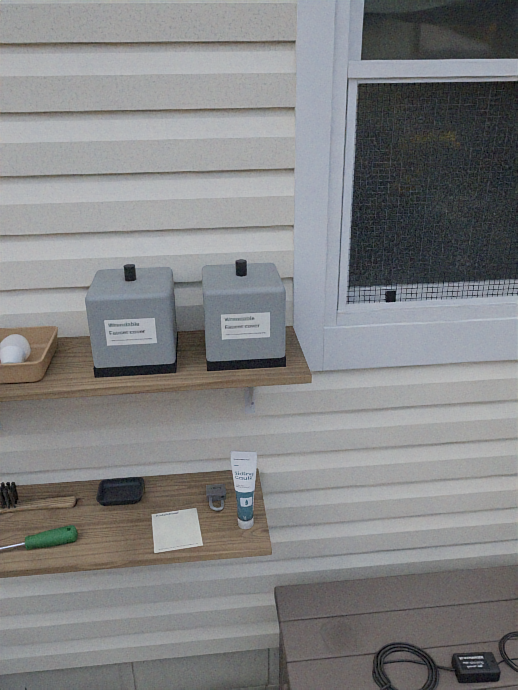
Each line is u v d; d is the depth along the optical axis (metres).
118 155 1.174
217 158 1.195
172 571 1.644
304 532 1.630
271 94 1.156
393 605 1.501
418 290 1.425
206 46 1.121
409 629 1.437
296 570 1.679
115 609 1.678
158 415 1.425
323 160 1.214
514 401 1.528
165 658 1.804
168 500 1.407
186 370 1.168
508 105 2.886
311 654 1.379
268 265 1.228
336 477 1.556
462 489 1.621
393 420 1.505
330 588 1.551
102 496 1.414
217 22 1.096
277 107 1.174
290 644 1.403
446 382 1.470
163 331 1.120
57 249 1.243
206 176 1.218
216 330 1.130
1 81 1.100
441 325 1.398
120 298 1.085
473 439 1.551
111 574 1.628
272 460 1.524
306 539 1.633
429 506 1.630
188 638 1.748
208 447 1.477
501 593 1.531
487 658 1.327
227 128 1.179
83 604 1.648
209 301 1.104
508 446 1.580
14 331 1.250
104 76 1.114
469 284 1.433
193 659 1.818
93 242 1.248
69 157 1.166
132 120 1.159
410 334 1.400
